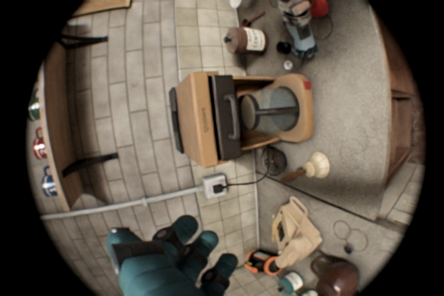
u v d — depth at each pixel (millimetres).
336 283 355
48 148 373
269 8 559
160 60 670
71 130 553
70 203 435
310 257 596
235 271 943
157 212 743
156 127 703
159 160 724
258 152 850
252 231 961
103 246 643
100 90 587
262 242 951
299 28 332
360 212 396
